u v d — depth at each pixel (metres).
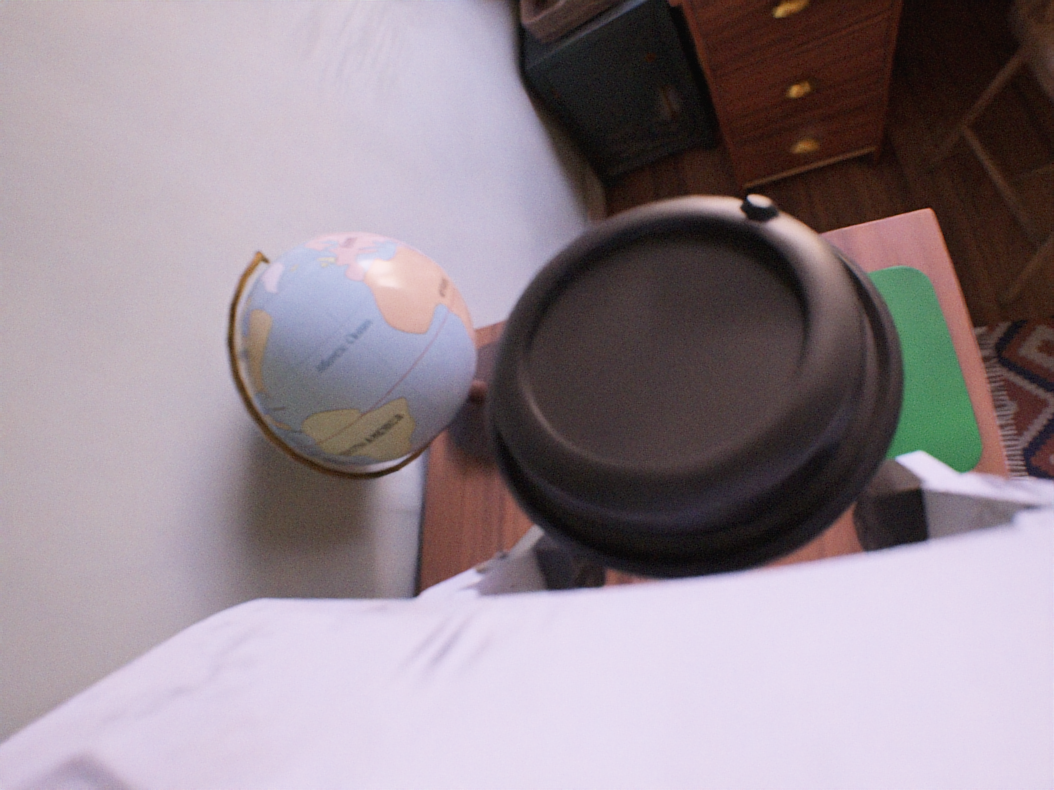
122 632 0.329
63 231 0.327
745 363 0.064
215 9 0.456
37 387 0.305
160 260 0.400
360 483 0.584
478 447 0.592
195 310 0.428
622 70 1.135
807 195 1.172
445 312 0.382
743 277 0.070
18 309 0.298
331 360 0.323
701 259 0.076
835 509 0.056
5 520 0.278
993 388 0.813
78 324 0.334
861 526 0.072
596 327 0.081
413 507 0.658
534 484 0.083
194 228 0.432
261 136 0.507
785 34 0.759
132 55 0.379
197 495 0.408
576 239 0.092
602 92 1.211
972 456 0.296
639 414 0.068
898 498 0.060
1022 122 0.869
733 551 0.061
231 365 0.326
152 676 0.055
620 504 0.061
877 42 0.742
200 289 0.434
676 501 0.058
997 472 0.284
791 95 0.881
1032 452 0.744
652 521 0.060
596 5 1.000
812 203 1.158
